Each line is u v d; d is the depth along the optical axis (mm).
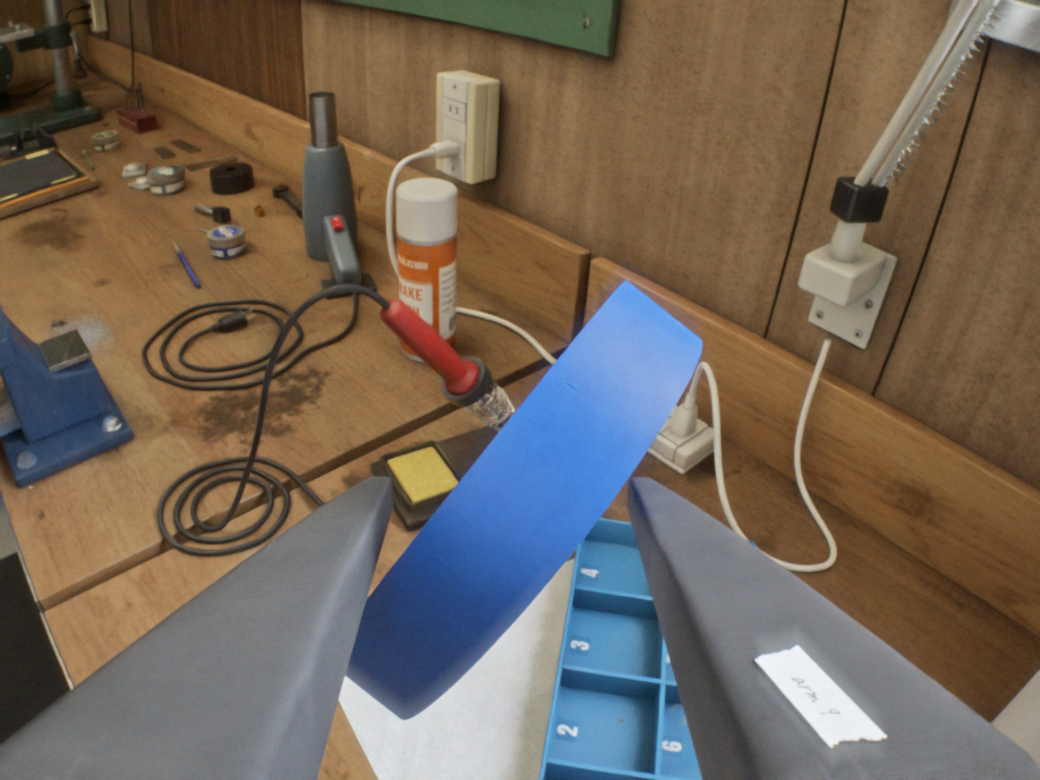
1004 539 546
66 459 649
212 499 639
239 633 93
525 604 129
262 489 655
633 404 139
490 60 828
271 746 73
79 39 2191
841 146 560
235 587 105
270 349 842
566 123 780
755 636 93
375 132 1068
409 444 719
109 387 765
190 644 89
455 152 859
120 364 801
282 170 1311
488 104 825
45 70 2160
